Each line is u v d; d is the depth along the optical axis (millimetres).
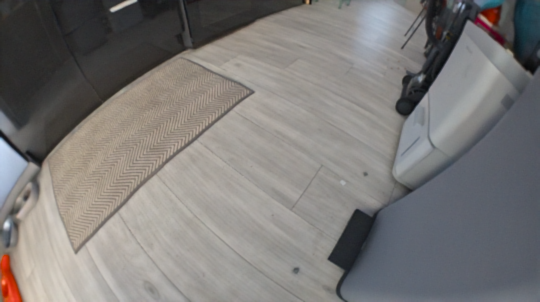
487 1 248
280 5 1504
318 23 1400
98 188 528
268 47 1081
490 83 193
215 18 1144
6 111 280
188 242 466
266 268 435
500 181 110
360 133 702
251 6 1128
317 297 386
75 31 451
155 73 919
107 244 429
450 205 202
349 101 810
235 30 1246
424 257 191
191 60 994
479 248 99
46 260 323
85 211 472
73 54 499
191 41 978
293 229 497
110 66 690
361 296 275
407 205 347
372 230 447
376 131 711
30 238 343
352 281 345
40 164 553
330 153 646
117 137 662
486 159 155
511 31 204
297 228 499
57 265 331
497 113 206
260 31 1234
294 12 1559
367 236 452
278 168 609
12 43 199
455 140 328
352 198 549
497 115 208
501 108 192
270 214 522
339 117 748
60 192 495
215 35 1091
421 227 248
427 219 245
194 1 797
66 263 350
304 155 639
